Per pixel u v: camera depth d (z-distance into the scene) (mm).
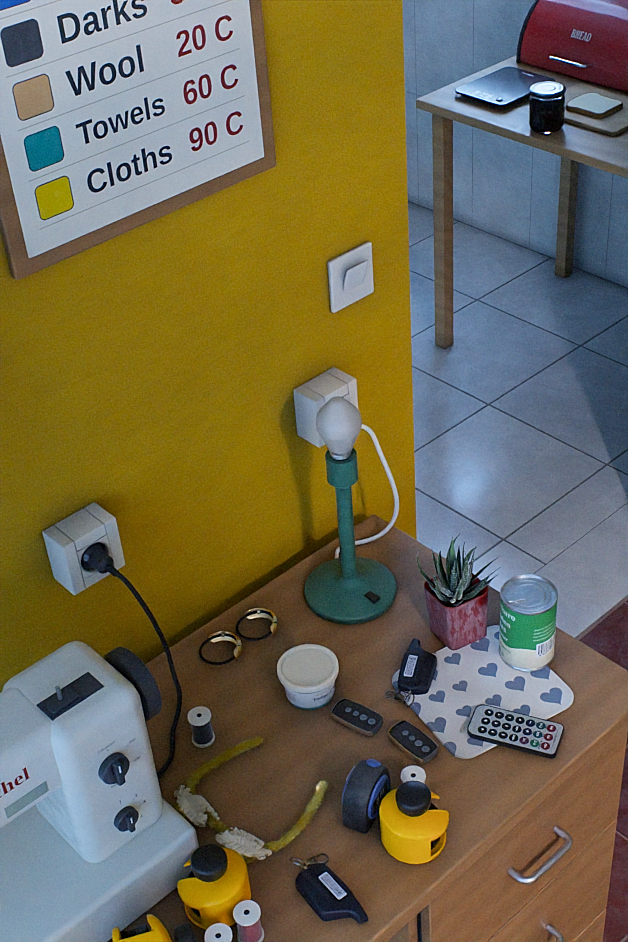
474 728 1624
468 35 3975
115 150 1421
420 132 4333
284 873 1487
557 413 3468
